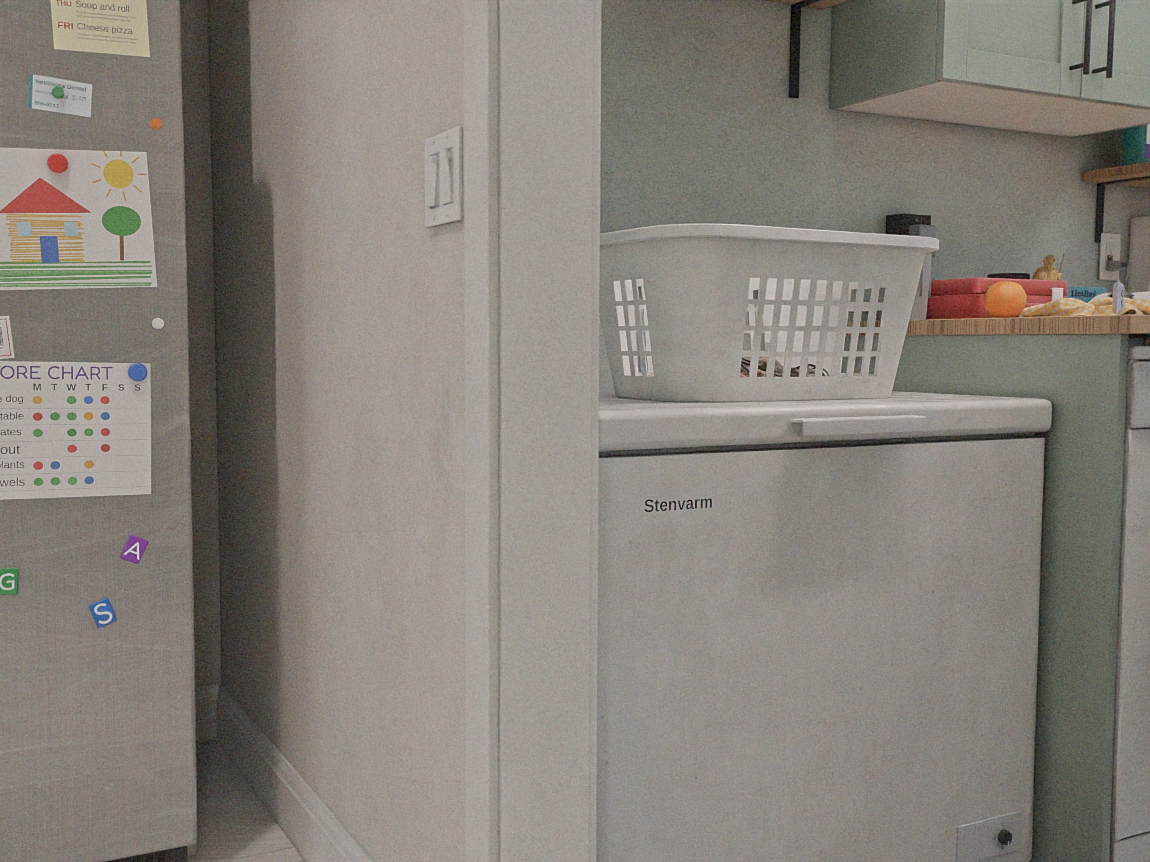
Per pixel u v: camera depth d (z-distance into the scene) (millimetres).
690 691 1728
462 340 1499
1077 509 2017
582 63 1421
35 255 1870
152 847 2019
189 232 2740
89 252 1906
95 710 1960
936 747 1971
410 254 1649
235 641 2696
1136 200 3021
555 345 1431
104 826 1980
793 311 1901
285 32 2163
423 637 1654
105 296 1922
